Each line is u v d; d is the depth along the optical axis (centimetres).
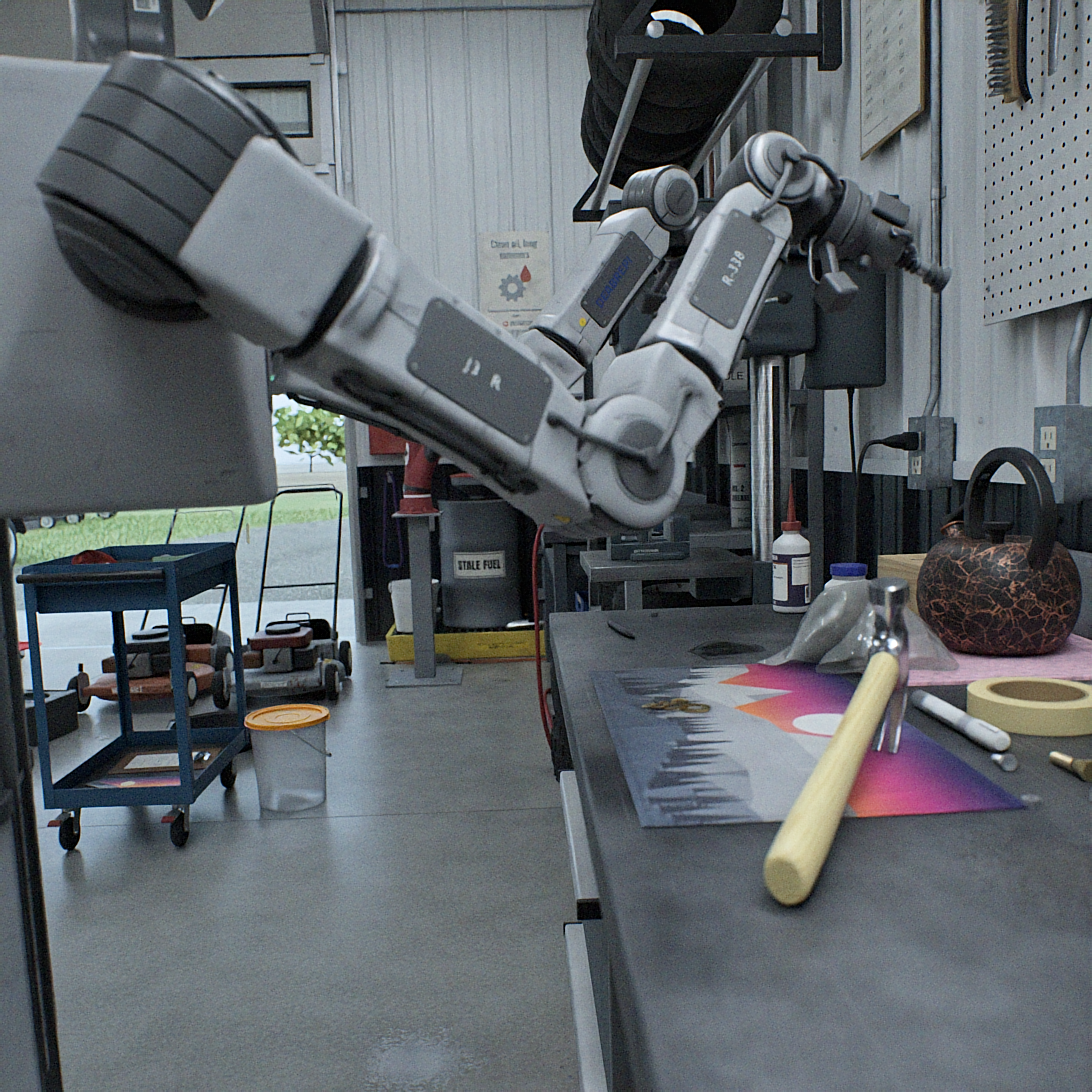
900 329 180.7
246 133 49.6
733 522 242.8
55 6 546.8
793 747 79.4
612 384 72.3
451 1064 185.8
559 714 305.8
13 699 74.6
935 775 71.6
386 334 56.6
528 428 62.4
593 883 109.0
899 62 169.7
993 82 126.5
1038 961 45.9
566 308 103.8
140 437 61.5
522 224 591.4
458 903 253.1
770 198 79.1
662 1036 41.2
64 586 287.7
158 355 60.5
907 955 46.9
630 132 274.8
